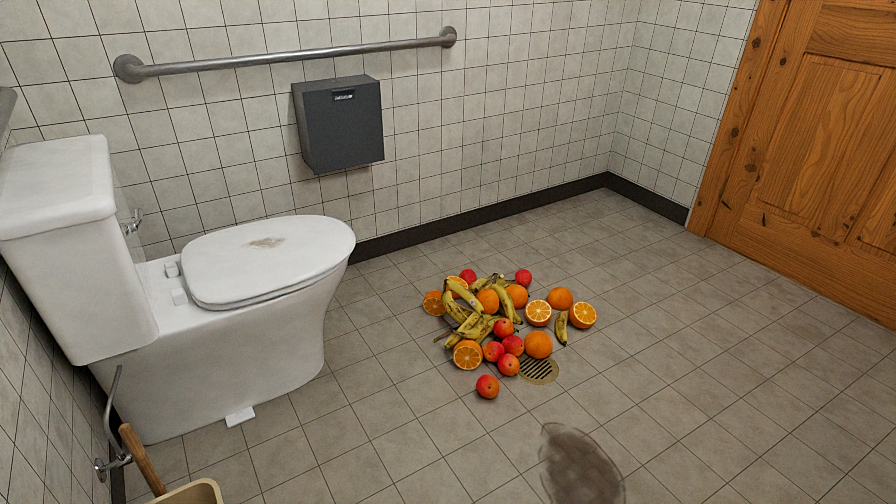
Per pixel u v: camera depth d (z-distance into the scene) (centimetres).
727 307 193.4
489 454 138.1
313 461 135.7
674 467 135.4
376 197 205.4
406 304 192.7
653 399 155.0
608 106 252.6
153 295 128.4
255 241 141.4
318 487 129.4
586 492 129.0
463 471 133.7
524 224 246.0
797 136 191.8
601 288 202.7
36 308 97.0
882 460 137.9
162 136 153.4
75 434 106.3
